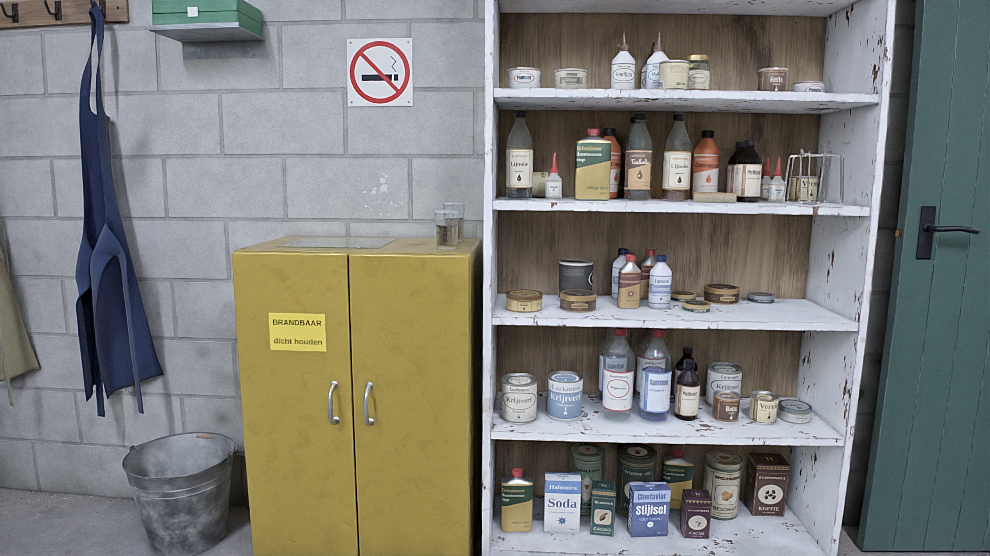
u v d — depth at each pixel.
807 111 1.712
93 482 2.123
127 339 1.949
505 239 1.891
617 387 1.707
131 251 1.976
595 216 1.865
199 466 2.018
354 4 1.813
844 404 1.617
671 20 1.762
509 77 1.590
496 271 1.847
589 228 1.872
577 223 1.871
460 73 1.829
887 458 1.786
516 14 1.783
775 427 1.688
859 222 1.561
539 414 1.781
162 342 2.020
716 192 1.663
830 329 1.565
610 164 1.627
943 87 1.609
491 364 1.651
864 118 1.538
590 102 1.610
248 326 1.593
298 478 1.656
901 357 1.735
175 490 1.730
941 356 1.726
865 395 1.918
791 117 1.786
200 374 2.031
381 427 1.618
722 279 1.874
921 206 1.664
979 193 1.646
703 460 1.971
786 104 1.559
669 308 1.722
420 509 1.650
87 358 1.872
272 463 1.653
